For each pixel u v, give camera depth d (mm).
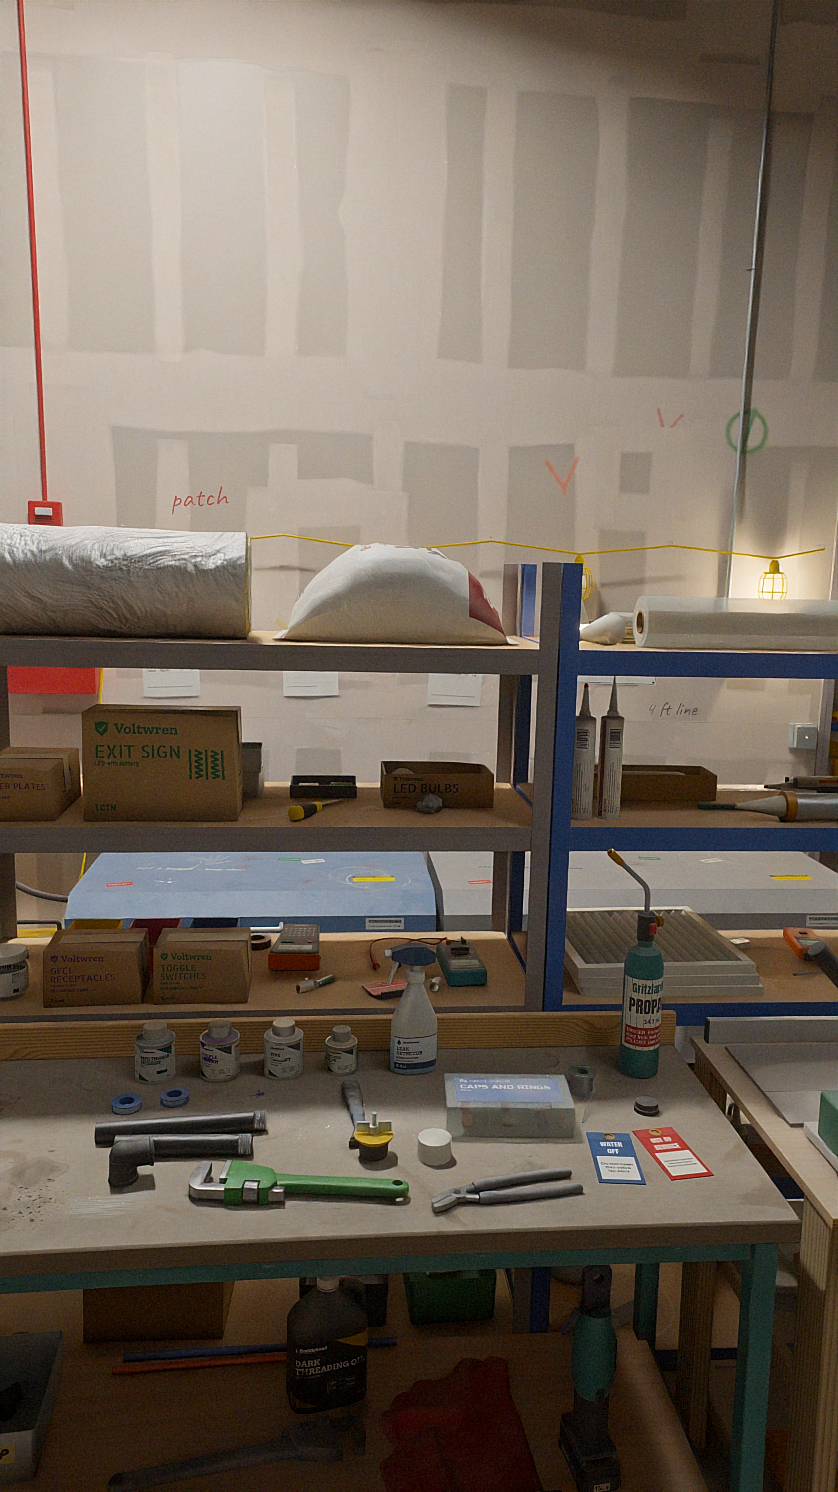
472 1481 1880
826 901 3763
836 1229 1596
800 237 4058
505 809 2275
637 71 3904
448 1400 1995
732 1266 2092
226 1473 1890
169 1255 1508
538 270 3981
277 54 3777
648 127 3939
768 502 4212
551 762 2097
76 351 3868
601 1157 1749
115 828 2036
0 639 1957
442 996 2216
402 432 4027
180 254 3850
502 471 4088
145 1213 1575
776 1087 1974
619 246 3996
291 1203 1606
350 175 3863
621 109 3919
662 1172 1715
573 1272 2533
